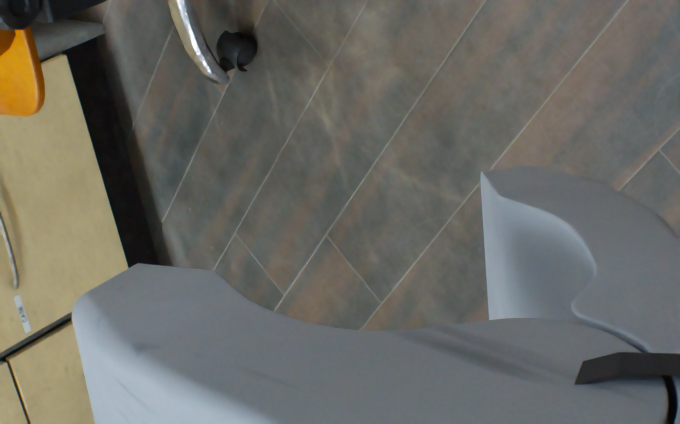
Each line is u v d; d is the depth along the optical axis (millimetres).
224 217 2432
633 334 199
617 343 197
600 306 207
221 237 2469
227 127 2300
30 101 1716
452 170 1928
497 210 261
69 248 2455
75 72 2471
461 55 1815
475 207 1926
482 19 1758
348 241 2186
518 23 1716
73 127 2418
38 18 1553
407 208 2039
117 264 2538
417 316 2138
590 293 211
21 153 2350
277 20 2073
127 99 2501
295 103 2131
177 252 2612
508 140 1819
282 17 2061
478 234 1947
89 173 2459
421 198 2005
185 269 247
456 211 1960
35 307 2425
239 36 2129
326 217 2202
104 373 227
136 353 214
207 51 2065
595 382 189
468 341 202
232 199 2386
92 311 240
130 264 2635
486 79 1800
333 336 207
